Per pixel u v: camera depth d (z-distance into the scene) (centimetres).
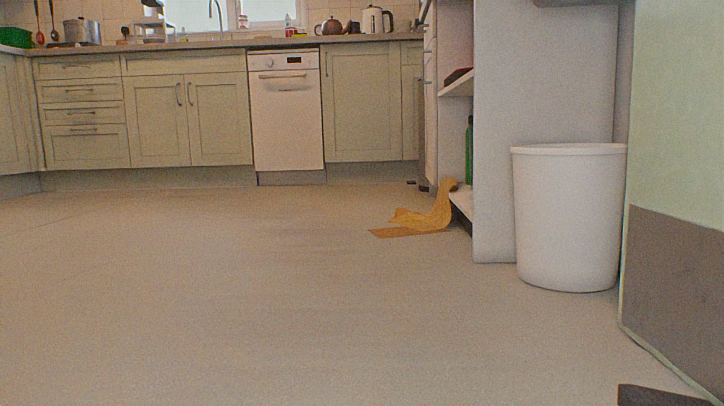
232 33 335.7
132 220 194.2
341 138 288.0
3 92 272.7
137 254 137.8
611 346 72.0
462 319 84.1
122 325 86.0
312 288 103.3
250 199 245.0
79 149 297.4
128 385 65.1
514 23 108.9
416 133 285.2
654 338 66.6
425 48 217.4
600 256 93.3
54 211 225.2
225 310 91.9
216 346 76.4
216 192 279.1
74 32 304.1
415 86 280.7
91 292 105.0
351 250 134.8
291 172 301.5
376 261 122.8
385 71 280.2
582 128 112.0
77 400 61.7
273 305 93.8
